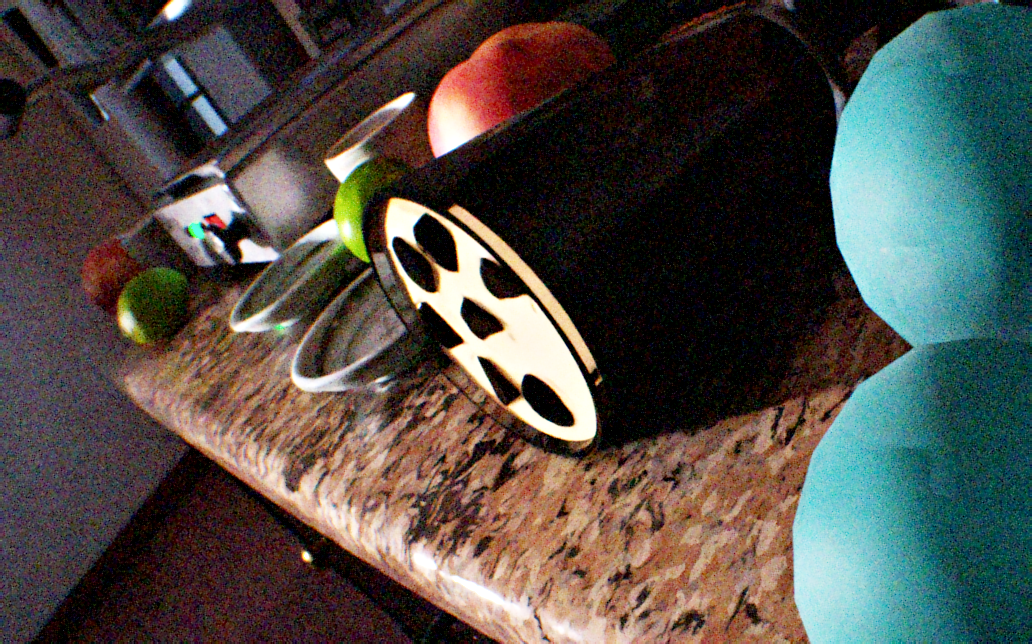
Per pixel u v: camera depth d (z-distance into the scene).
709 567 0.183
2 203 2.149
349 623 1.747
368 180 0.380
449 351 0.248
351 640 1.701
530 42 0.313
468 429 0.271
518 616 0.207
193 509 2.604
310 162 0.519
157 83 1.975
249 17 0.827
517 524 0.224
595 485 0.221
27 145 2.181
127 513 2.577
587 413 0.216
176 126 2.093
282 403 0.369
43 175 2.233
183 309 0.597
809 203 0.277
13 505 2.263
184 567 2.333
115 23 0.737
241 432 0.371
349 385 0.306
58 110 2.237
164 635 2.101
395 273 0.232
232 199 0.485
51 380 2.335
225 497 2.535
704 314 0.256
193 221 0.577
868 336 0.215
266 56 0.852
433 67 0.578
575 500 0.220
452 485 0.252
